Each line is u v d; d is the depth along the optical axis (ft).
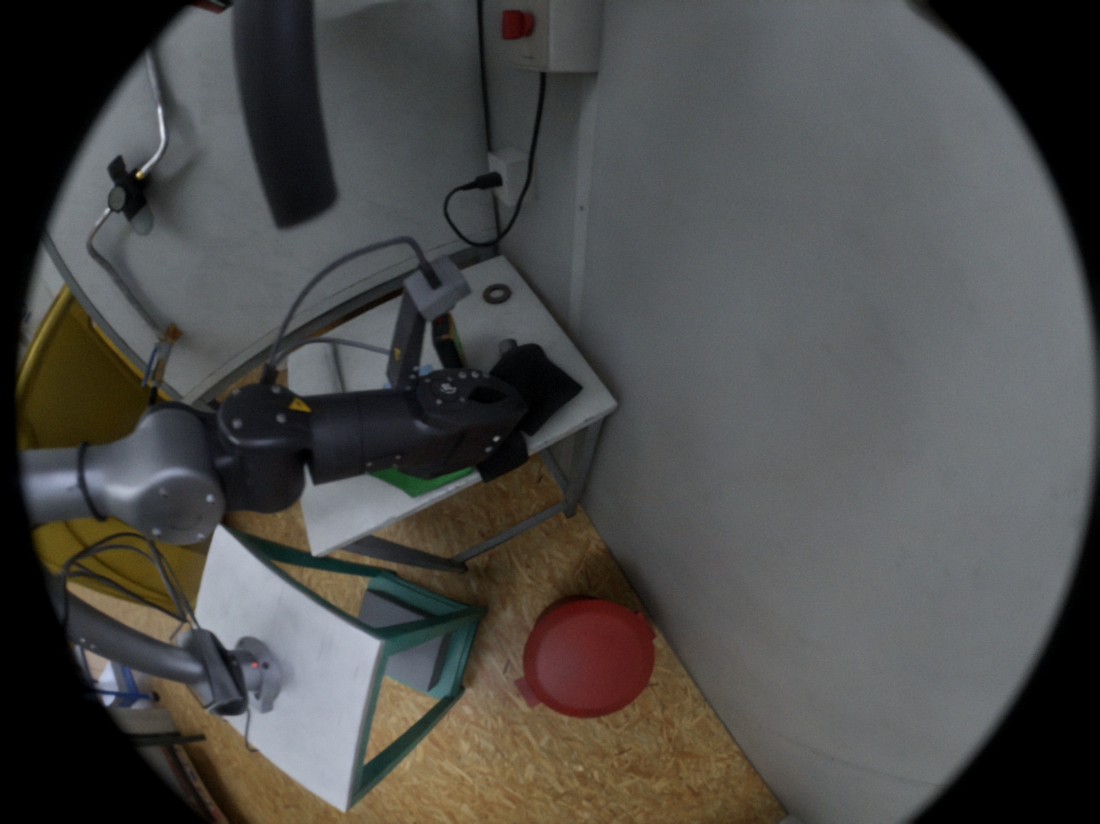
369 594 2.521
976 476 0.281
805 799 0.966
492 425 0.952
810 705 0.947
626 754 2.331
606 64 0.670
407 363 0.764
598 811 1.872
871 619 0.602
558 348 1.715
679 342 1.119
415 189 1.640
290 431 0.524
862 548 0.632
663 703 2.659
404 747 1.239
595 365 1.854
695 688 2.724
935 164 0.184
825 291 0.546
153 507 0.253
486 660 2.932
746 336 0.829
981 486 0.267
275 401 0.540
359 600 3.137
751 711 1.660
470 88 1.264
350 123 1.092
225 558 1.057
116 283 0.557
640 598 3.309
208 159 0.684
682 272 0.943
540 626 2.137
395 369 0.787
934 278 0.295
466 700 2.665
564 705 1.798
